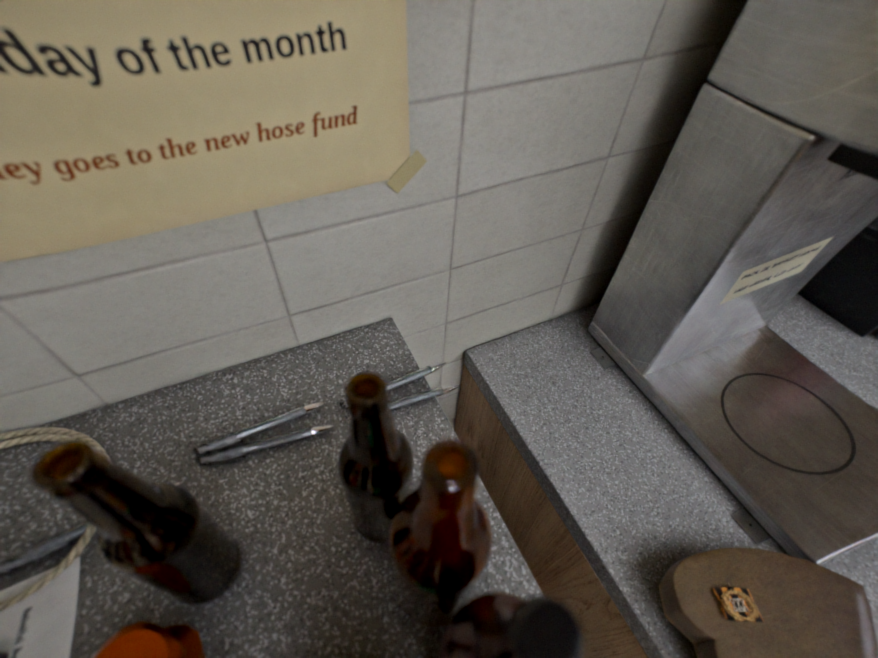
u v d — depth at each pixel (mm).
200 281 477
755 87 463
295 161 427
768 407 704
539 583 822
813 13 421
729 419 688
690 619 500
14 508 465
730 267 566
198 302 494
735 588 516
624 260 685
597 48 482
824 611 515
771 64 449
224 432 520
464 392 863
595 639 681
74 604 417
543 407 721
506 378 753
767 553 545
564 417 712
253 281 504
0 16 305
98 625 408
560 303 821
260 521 462
